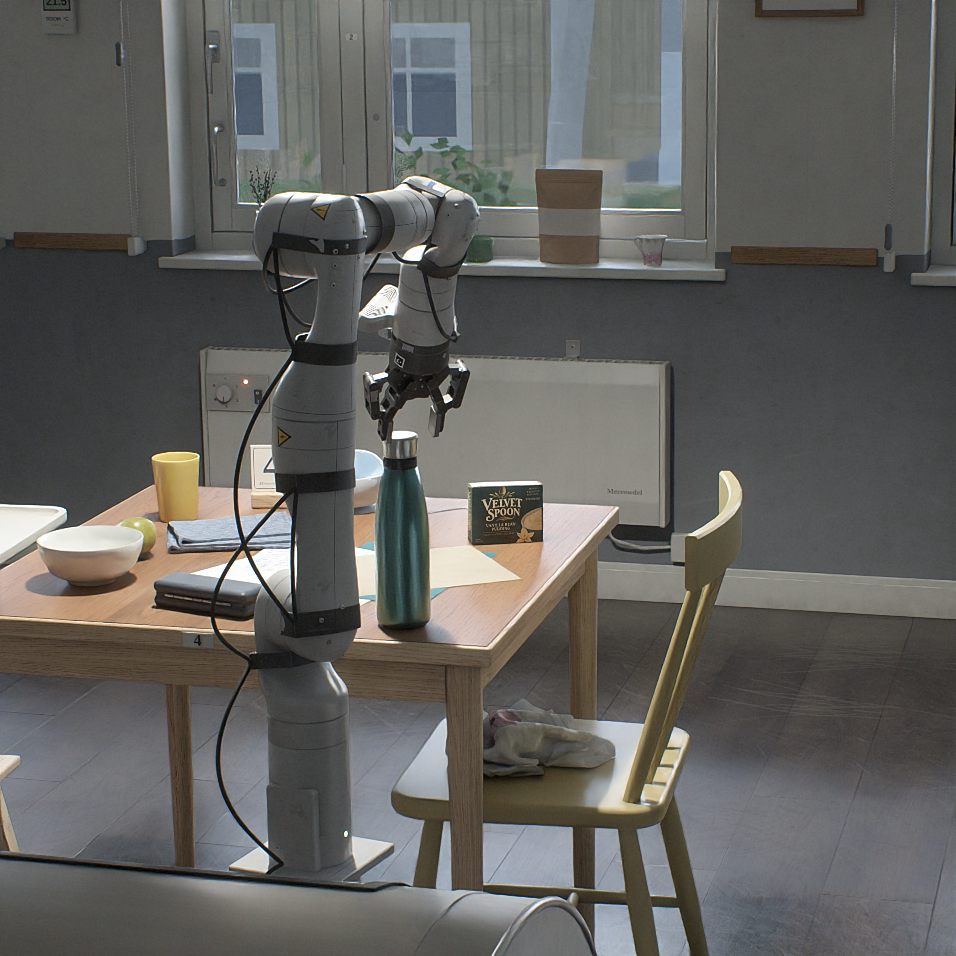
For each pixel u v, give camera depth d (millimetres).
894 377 5708
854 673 5375
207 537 3572
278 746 2662
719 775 4735
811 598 5867
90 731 5055
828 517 5824
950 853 4320
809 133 5635
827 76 5596
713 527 3210
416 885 3385
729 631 5713
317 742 2649
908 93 5556
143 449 6262
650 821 3291
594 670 3815
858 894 4141
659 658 5507
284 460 2585
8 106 6151
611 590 5997
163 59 6015
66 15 6032
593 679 3817
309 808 2656
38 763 4863
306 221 2530
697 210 5902
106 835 4465
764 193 5693
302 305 6060
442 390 5910
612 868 4271
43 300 6244
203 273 6111
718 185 5718
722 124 5684
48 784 4740
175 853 4081
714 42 5798
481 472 5928
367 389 2981
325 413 2567
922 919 4033
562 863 4297
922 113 5558
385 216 2689
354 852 2728
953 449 5709
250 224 6215
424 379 2996
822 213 5668
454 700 3111
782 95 5632
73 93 6096
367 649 3097
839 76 5589
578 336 5889
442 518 3737
